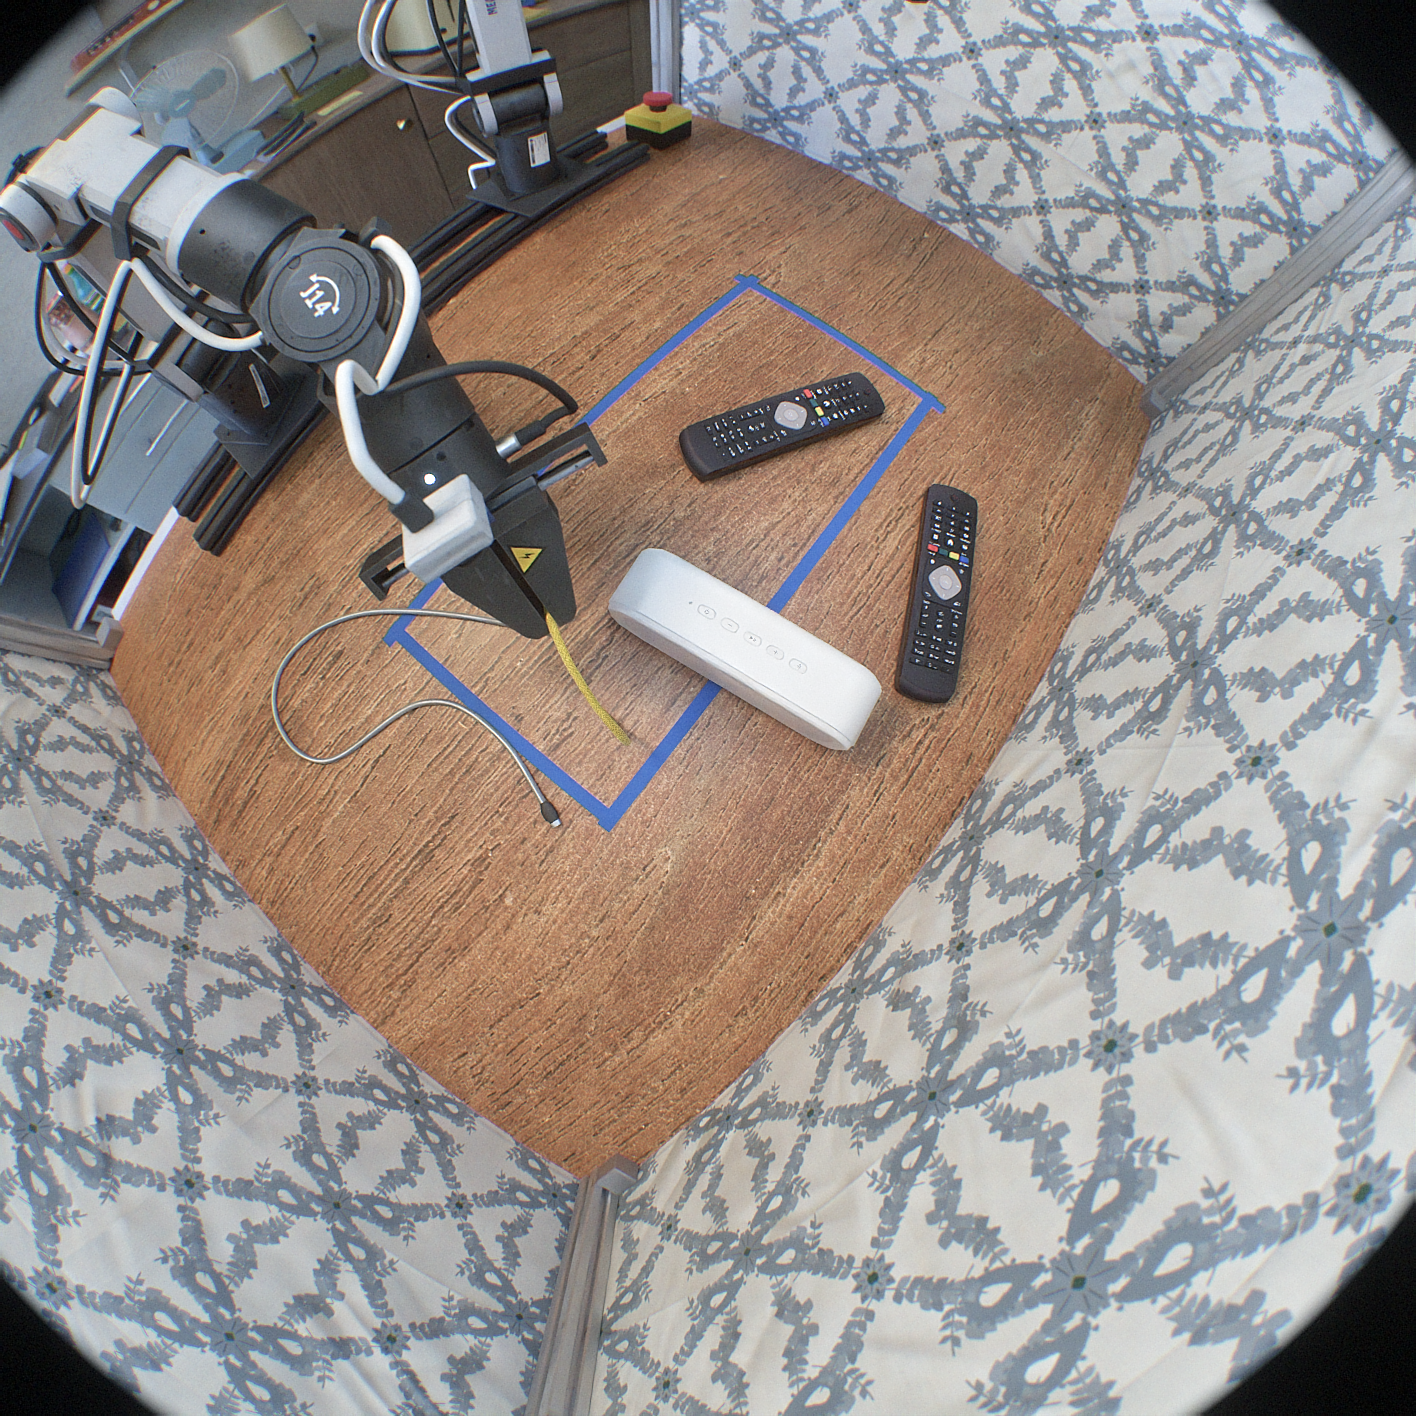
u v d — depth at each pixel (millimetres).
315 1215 186
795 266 499
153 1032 210
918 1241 143
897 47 296
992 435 475
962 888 352
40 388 563
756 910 423
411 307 173
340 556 458
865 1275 143
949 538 436
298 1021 341
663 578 371
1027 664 447
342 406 159
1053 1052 179
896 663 446
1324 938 84
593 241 504
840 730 361
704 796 434
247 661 446
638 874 426
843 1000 376
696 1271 216
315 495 466
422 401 212
